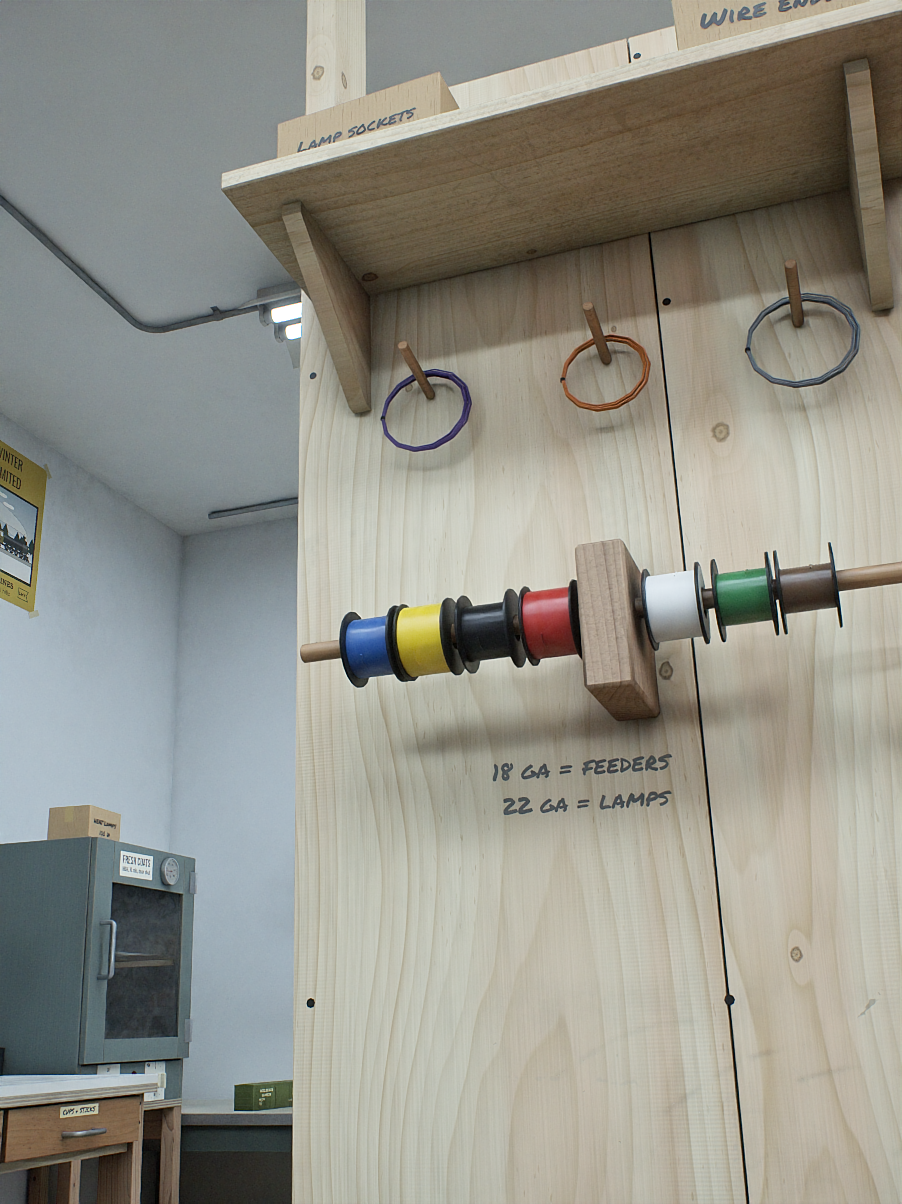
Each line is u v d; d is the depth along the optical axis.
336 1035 0.975
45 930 2.929
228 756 4.175
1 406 3.553
